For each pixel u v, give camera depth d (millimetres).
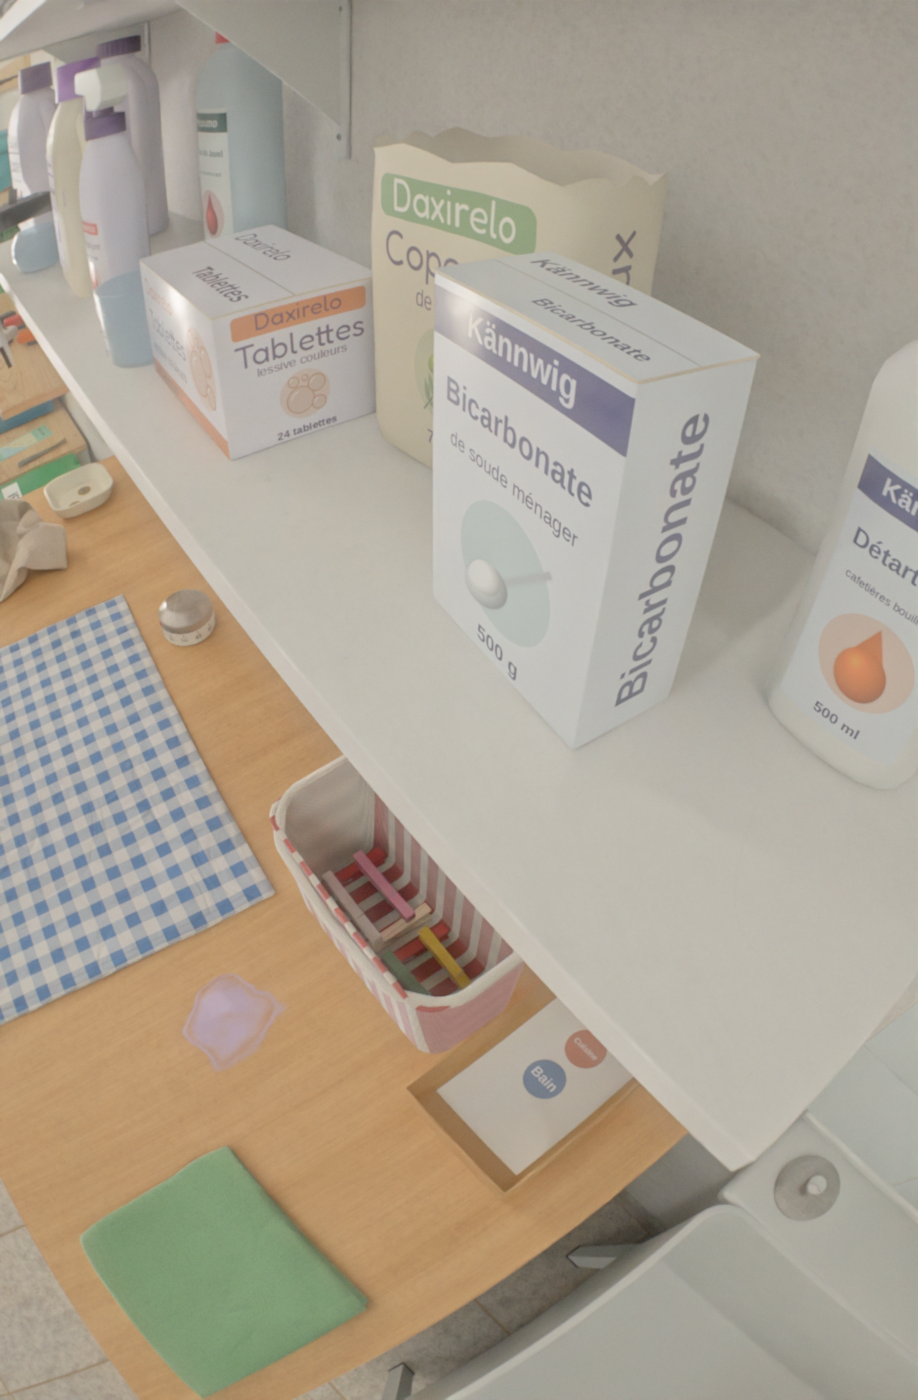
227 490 410
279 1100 587
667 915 255
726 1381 618
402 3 402
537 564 269
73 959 648
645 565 248
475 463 277
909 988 457
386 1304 466
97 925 677
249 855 745
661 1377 632
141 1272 448
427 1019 482
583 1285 722
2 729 829
